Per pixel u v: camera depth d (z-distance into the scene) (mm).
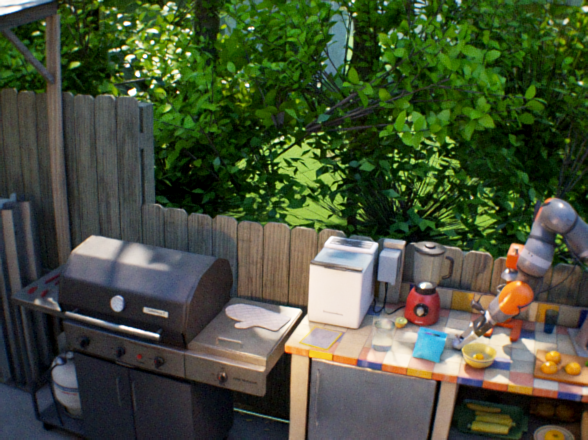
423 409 2762
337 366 2829
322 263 2941
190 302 2806
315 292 2996
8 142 3834
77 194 3770
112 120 3541
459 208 4980
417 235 5288
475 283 3171
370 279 3105
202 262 2987
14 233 3563
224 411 3392
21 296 3168
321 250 3378
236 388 2808
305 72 5297
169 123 4864
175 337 2841
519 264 2710
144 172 3637
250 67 5681
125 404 3123
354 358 2765
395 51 4818
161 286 2872
